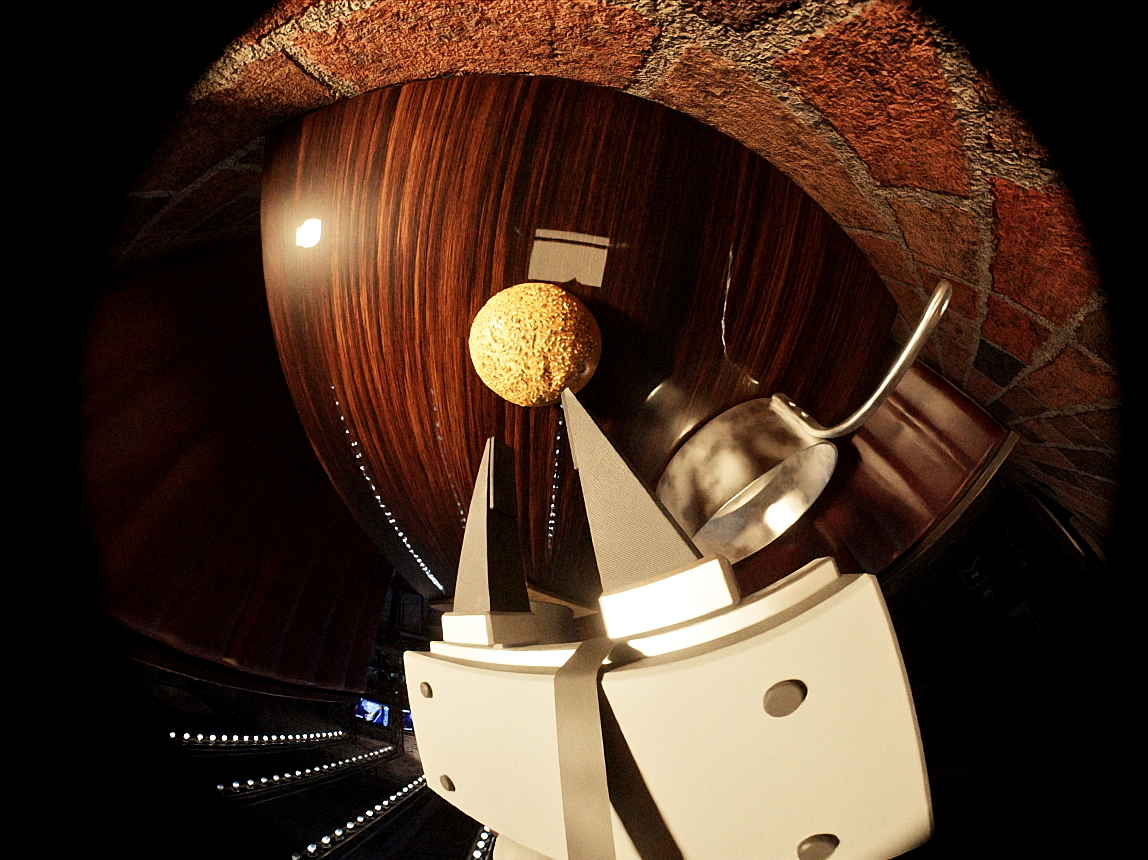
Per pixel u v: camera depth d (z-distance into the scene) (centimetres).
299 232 6.0
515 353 12.2
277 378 26.4
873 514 44.6
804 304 17.0
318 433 14.5
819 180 8.4
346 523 51.4
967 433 18.1
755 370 20.3
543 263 12.9
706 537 31.0
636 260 13.7
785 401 19.8
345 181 5.7
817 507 64.4
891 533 37.4
